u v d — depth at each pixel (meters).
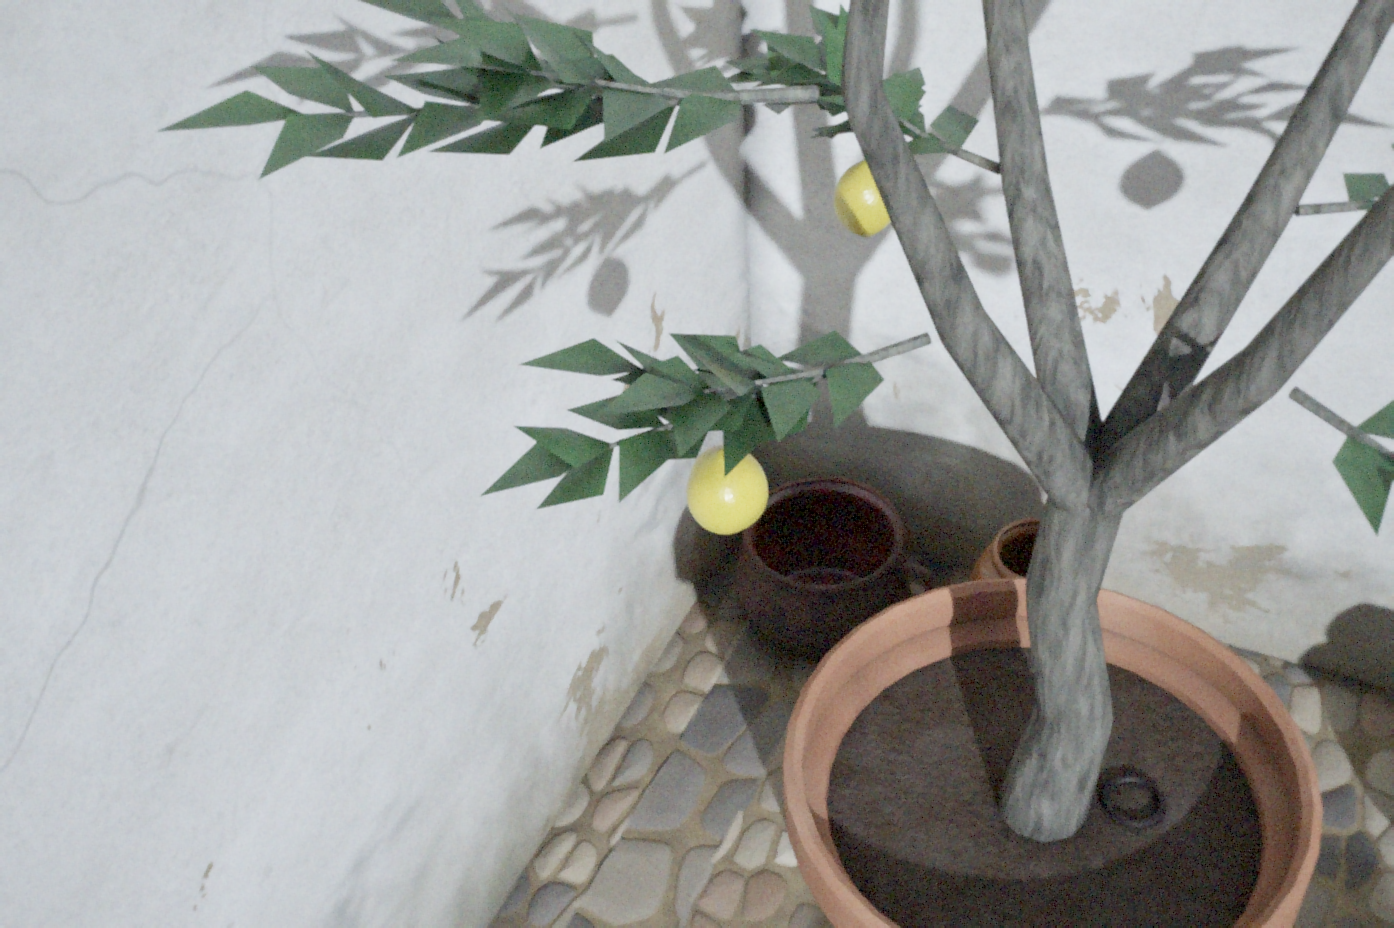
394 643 1.558
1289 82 1.697
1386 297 1.799
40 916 1.187
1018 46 1.226
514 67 0.889
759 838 2.001
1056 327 1.277
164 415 1.170
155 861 1.299
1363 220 0.955
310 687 1.443
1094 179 1.861
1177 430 1.160
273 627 1.366
